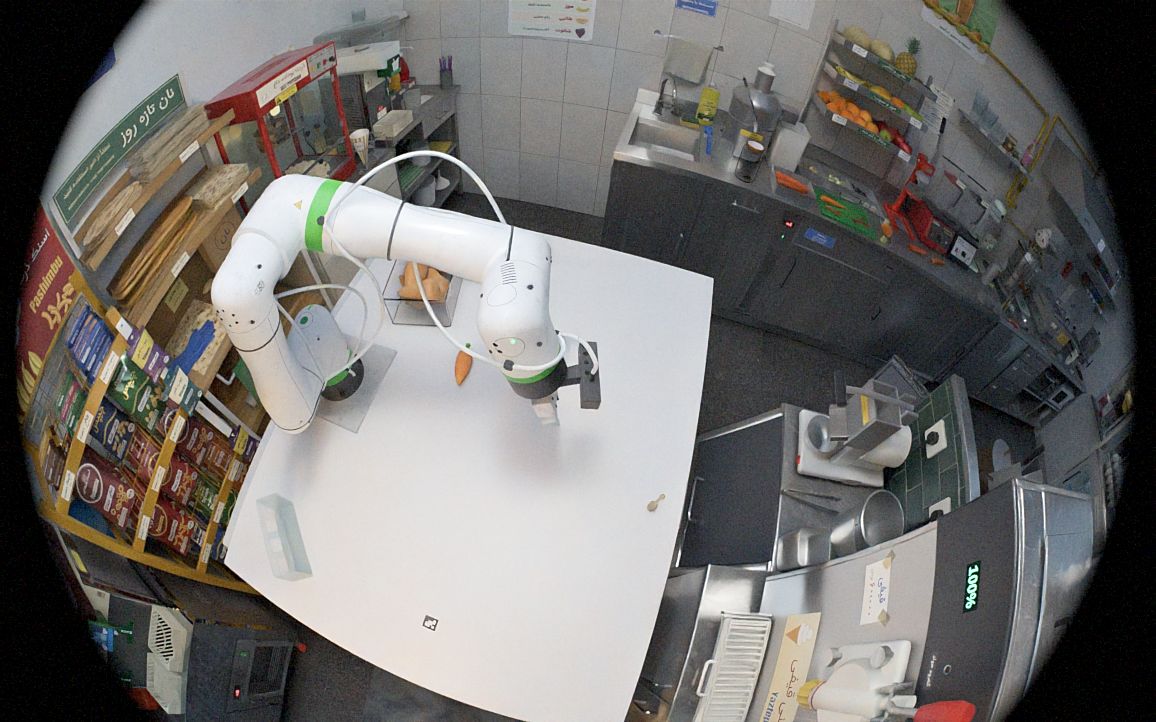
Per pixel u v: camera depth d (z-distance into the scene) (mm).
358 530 860
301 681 1135
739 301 2219
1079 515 192
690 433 1069
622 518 943
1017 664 114
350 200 561
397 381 1080
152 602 520
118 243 691
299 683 1125
